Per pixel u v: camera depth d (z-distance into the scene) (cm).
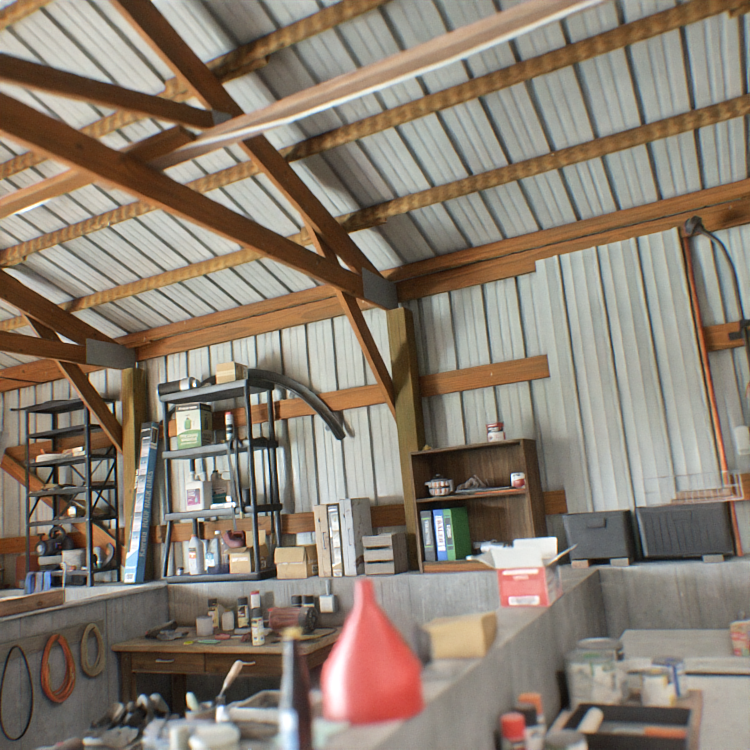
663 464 385.4
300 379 510.4
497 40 207.0
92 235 454.7
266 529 503.9
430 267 452.5
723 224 389.4
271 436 503.5
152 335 557.1
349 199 409.3
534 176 384.1
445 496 423.3
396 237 439.0
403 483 444.2
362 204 415.4
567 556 410.8
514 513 421.3
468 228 427.0
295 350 515.0
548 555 294.0
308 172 391.3
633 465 392.4
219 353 547.4
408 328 459.3
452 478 441.7
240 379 500.4
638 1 288.7
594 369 409.9
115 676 440.9
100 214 433.8
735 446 377.7
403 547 434.4
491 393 443.2
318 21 298.1
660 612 348.9
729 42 303.2
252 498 472.0
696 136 354.0
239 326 536.5
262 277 487.8
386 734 138.5
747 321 359.4
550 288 429.1
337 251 410.1
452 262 445.7
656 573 351.8
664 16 289.7
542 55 313.2
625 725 227.4
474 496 403.3
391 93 338.5
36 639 394.4
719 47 305.7
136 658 429.6
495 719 193.5
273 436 503.7
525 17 206.8
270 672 385.2
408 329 459.0
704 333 387.5
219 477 516.1
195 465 545.2
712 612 338.5
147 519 533.9
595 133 355.7
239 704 246.6
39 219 443.0
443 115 350.4
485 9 295.9
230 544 499.6
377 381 443.9
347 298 417.9
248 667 392.0
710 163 367.6
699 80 321.6
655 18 291.6
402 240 441.7
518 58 318.8
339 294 413.3
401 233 435.1
